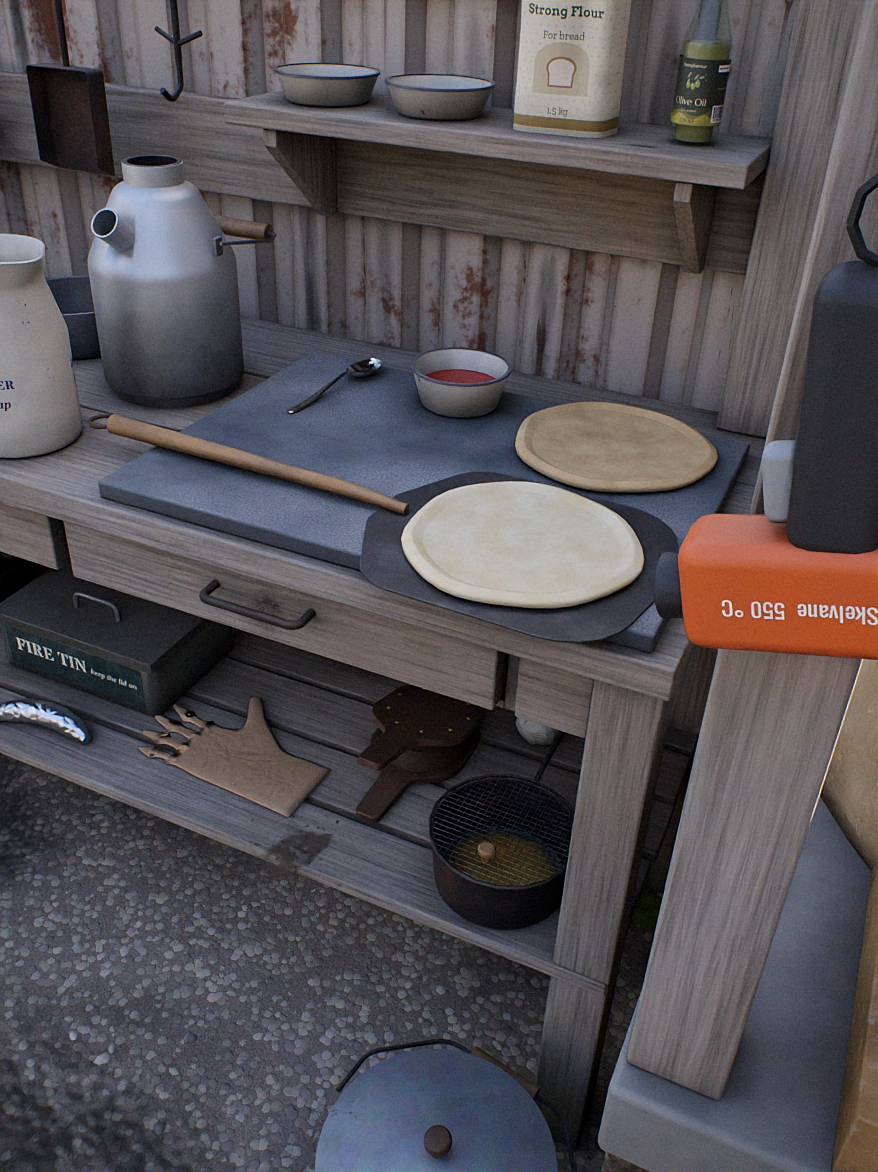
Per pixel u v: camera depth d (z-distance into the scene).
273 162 1.463
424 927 1.697
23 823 1.855
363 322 1.601
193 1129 1.404
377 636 1.102
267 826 1.391
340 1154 1.121
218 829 1.383
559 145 1.130
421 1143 1.124
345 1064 1.491
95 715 1.568
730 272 1.274
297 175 1.345
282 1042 1.516
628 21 1.125
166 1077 1.464
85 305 1.574
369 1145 1.123
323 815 1.412
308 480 1.105
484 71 1.318
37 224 1.781
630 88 1.279
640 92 1.255
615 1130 0.650
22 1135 1.388
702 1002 0.589
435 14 1.334
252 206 1.556
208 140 1.490
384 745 1.401
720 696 0.483
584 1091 1.324
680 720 1.580
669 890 0.558
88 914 1.694
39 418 1.181
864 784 0.790
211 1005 1.563
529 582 0.961
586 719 1.036
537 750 1.536
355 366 1.401
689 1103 0.626
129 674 1.534
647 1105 0.627
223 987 1.589
